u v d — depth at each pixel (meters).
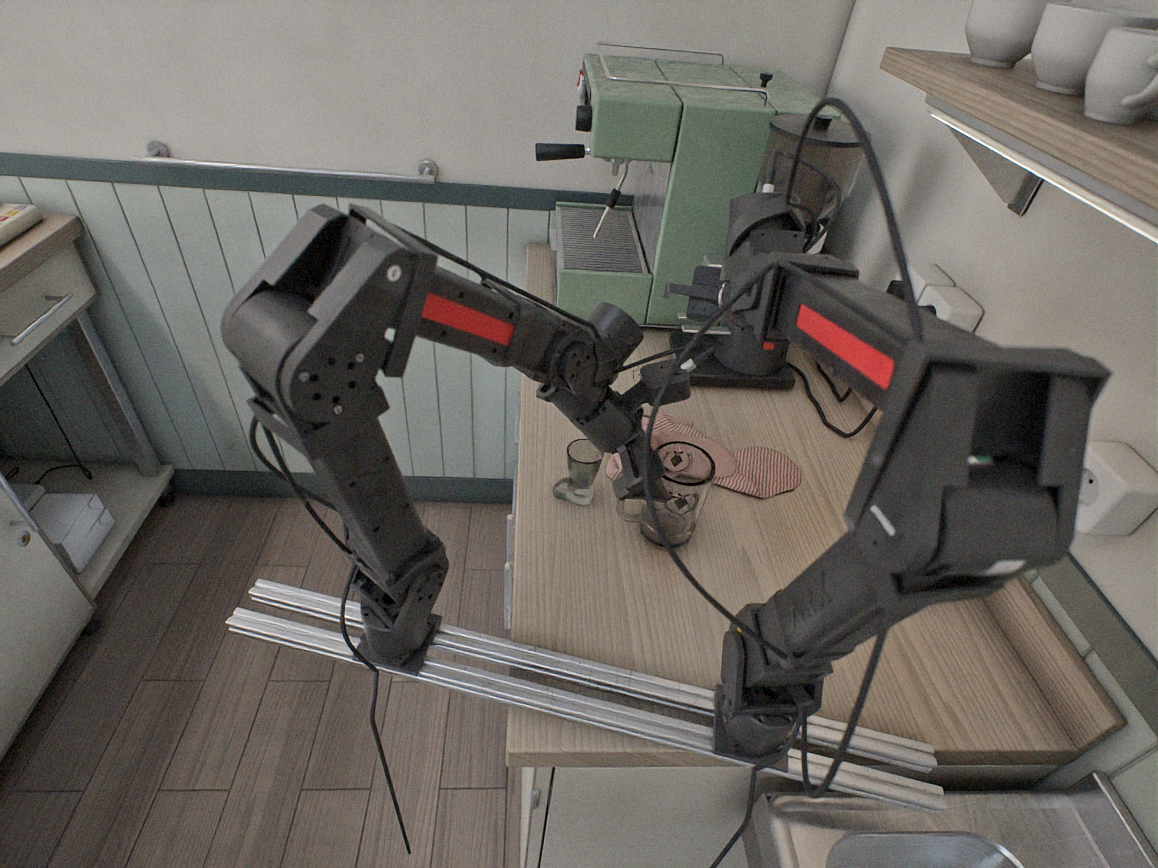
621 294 1.145
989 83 0.575
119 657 1.558
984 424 0.323
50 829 1.274
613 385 1.060
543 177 1.376
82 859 1.241
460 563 1.856
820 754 0.624
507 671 1.611
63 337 1.592
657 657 0.682
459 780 1.405
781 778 0.662
